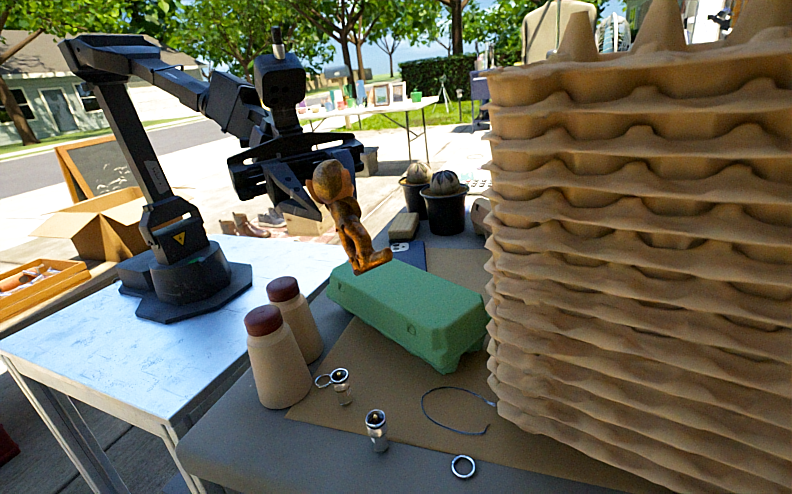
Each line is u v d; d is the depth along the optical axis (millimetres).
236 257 883
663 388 246
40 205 4956
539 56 2757
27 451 1334
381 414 356
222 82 495
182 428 479
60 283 1472
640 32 235
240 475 364
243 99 512
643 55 200
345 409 411
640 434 289
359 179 4228
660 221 224
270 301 458
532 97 246
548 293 277
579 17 248
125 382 532
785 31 172
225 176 5243
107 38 552
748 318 225
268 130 447
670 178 220
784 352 205
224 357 556
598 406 288
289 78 390
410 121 8241
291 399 421
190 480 523
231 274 784
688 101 197
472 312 430
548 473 324
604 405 288
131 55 538
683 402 259
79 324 691
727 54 170
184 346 592
